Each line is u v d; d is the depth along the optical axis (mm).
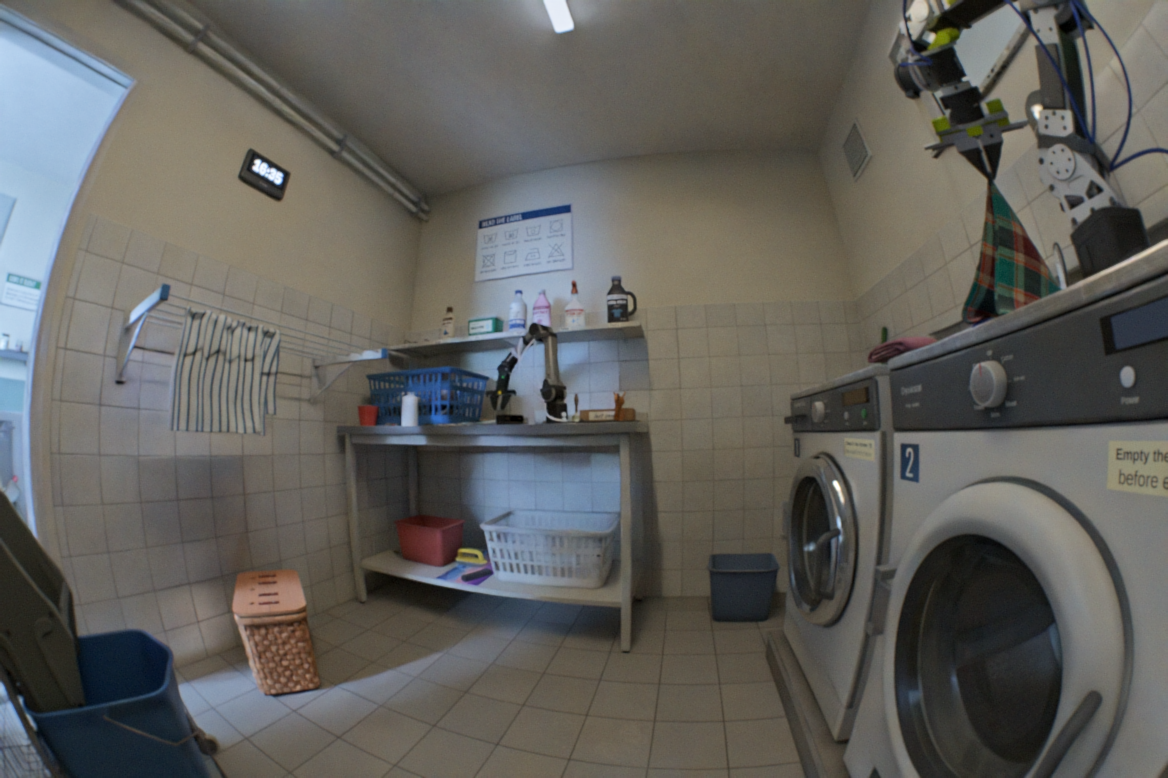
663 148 2025
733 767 646
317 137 1389
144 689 323
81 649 216
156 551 723
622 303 1867
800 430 1096
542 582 1526
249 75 923
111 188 515
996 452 284
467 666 1188
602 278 2081
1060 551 145
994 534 241
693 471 1879
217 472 1037
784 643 1053
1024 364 234
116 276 613
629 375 1994
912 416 477
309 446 1520
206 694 612
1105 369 125
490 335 1922
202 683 650
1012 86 378
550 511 1880
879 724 400
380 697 915
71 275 440
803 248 1841
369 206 1891
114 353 636
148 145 604
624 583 1338
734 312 1898
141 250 693
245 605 802
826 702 642
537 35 1215
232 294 1113
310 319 1540
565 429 1404
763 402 1828
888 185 1202
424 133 1779
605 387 2017
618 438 1400
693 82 1480
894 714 329
